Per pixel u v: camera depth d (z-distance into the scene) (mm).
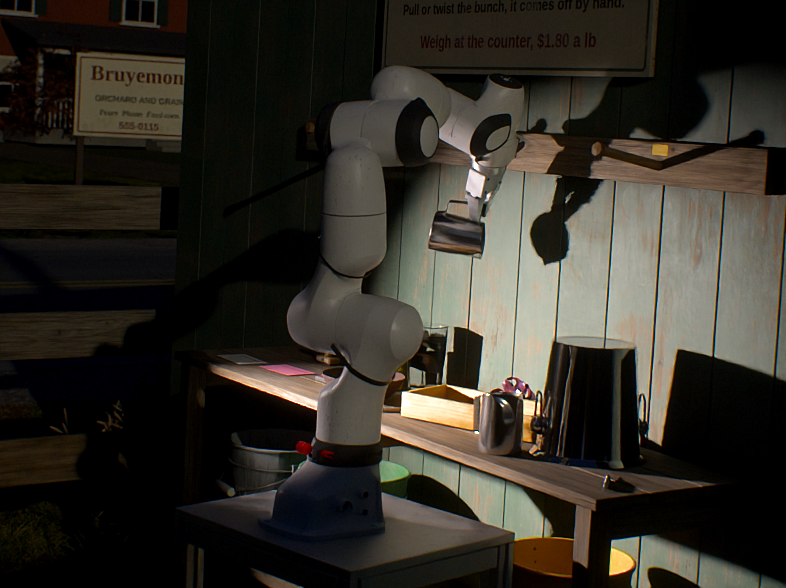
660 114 2930
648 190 2954
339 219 2547
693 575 2849
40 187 4604
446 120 2782
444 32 3475
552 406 2810
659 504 2636
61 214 4648
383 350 2535
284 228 4079
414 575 2458
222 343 4356
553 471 2713
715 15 2816
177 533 2661
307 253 3984
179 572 2665
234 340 4299
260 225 4186
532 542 2962
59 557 4914
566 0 3133
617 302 3023
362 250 2551
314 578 2415
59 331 4676
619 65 3002
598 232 3070
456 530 2616
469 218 3200
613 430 2771
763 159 2689
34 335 4633
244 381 3501
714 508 2711
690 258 2863
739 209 2764
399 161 2600
